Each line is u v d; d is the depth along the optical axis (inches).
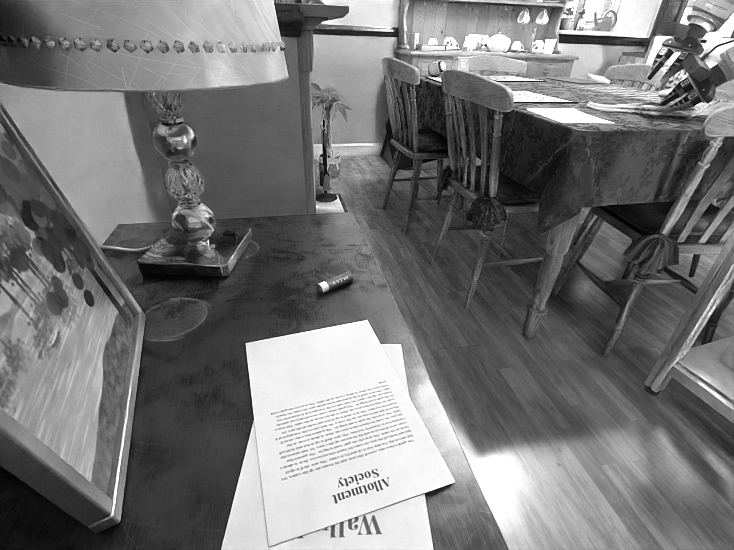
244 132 40.42
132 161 33.08
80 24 11.86
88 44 12.08
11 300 9.43
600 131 38.96
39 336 9.95
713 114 35.65
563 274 63.02
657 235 44.47
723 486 38.40
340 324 17.37
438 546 9.93
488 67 96.30
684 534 34.50
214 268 19.88
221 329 16.82
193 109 38.34
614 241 85.18
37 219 11.89
